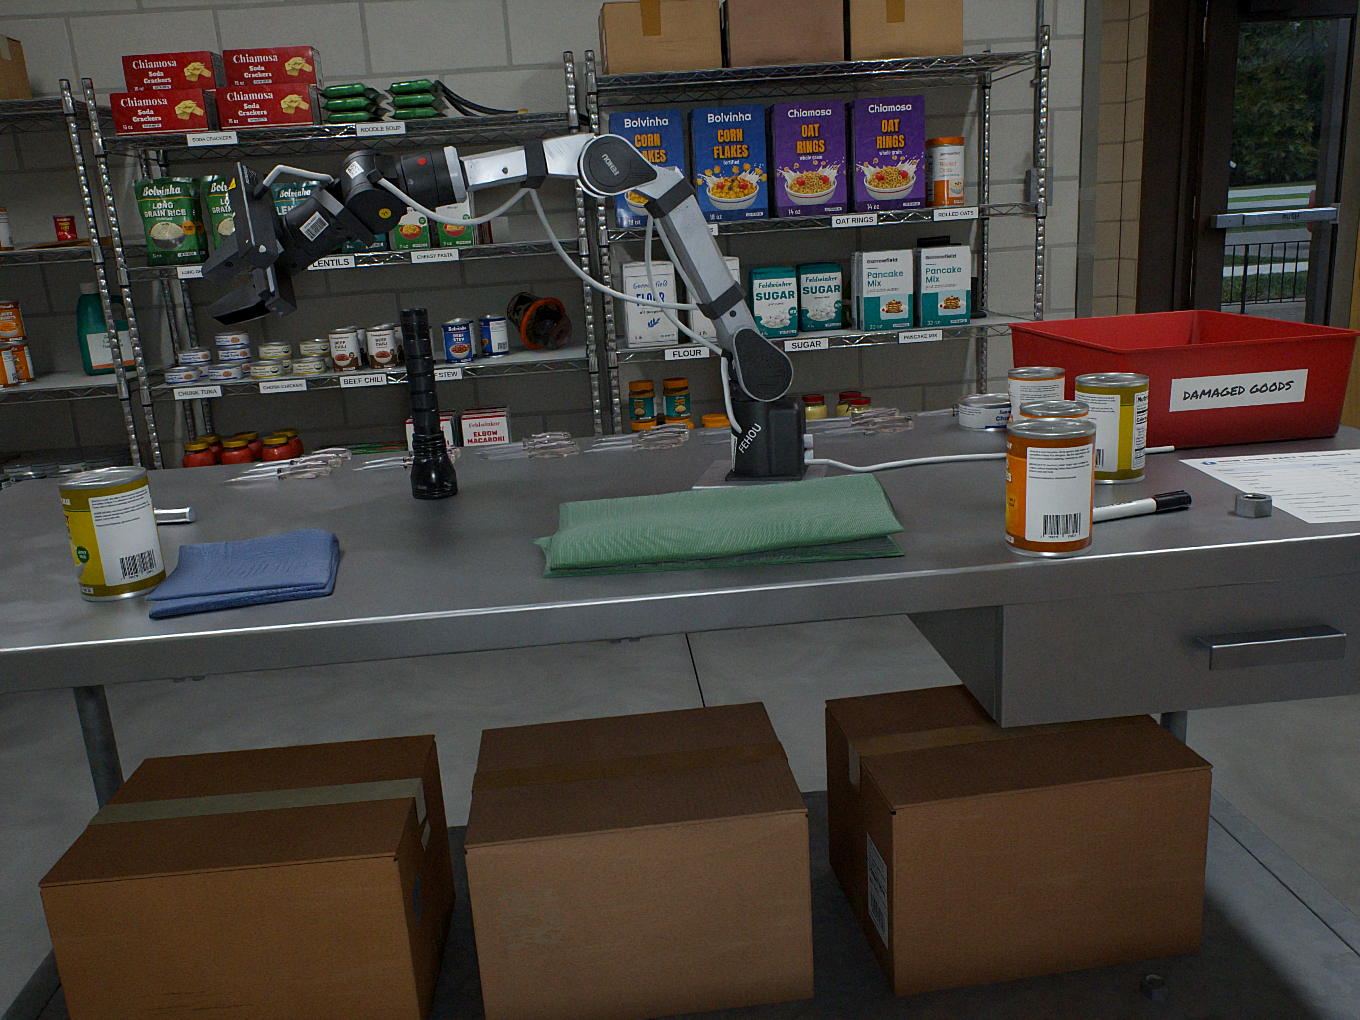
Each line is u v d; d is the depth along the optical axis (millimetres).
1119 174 5919
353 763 1456
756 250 3365
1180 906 1355
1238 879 1515
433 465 1333
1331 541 984
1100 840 1313
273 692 2971
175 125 2750
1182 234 5731
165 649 923
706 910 1291
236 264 1214
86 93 2688
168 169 3150
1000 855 1300
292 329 3313
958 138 2915
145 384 2876
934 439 1493
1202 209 5667
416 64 3156
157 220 2803
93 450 3288
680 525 1049
